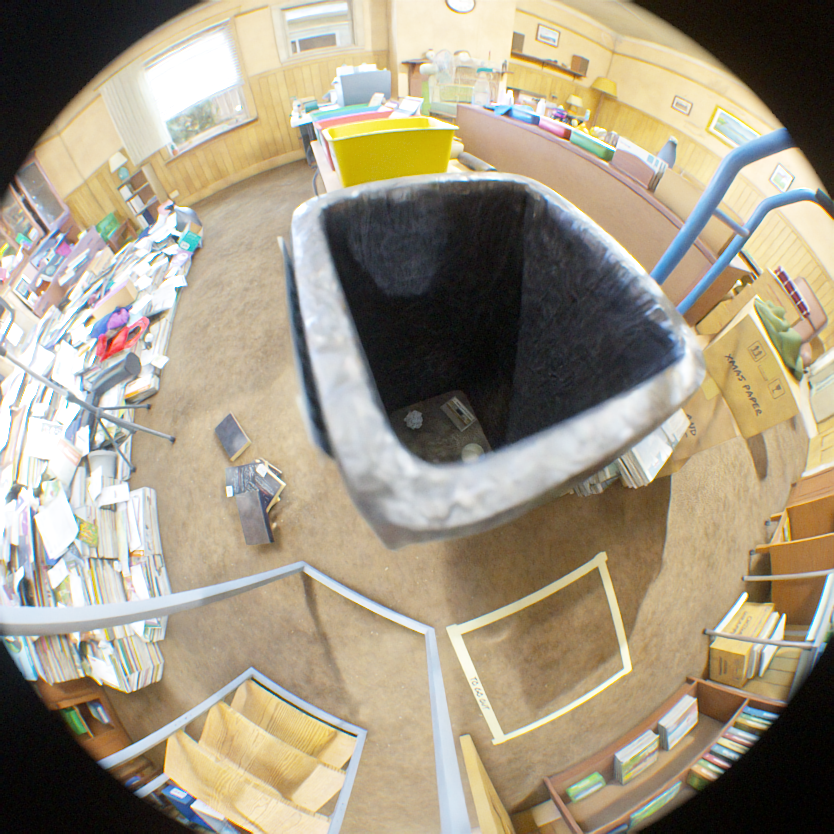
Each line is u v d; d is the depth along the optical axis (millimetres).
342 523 860
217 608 714
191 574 753
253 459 935
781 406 241
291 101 1473
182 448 945
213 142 1493
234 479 841
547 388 458
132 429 824
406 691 635
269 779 255
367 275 383
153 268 1141
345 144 507
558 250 306
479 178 281
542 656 668
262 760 300
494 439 767
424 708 605
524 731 530
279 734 471
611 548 802
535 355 460
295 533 843
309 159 1984
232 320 1196
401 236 339
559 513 863
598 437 147
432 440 809
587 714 525
